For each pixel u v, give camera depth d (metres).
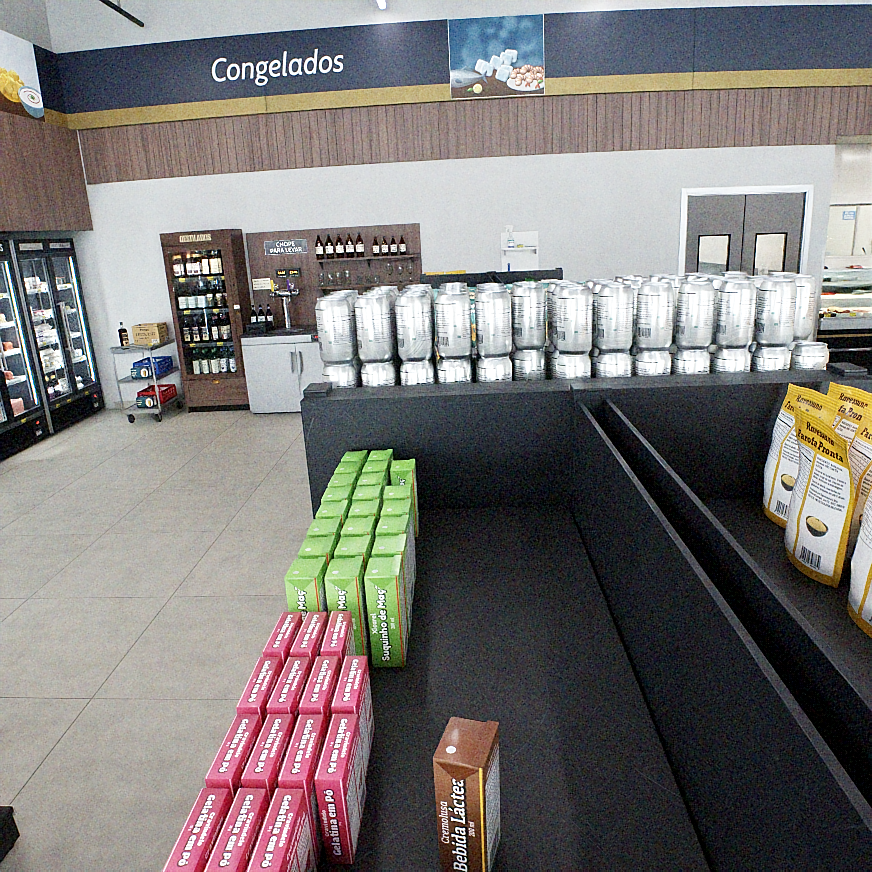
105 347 7.895
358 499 0.920
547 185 7.179
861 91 6.747
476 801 0.451
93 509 4.920
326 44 6.779
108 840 2.095
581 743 0.613
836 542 0.830
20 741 2.552
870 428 0.890
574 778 0.573
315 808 0.499
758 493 1.142
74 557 4.144
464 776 0.446
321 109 7.003
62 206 6.869
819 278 7.366
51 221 6.672
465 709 0.667
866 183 9.907
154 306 7.725
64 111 7.026
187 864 0.410
